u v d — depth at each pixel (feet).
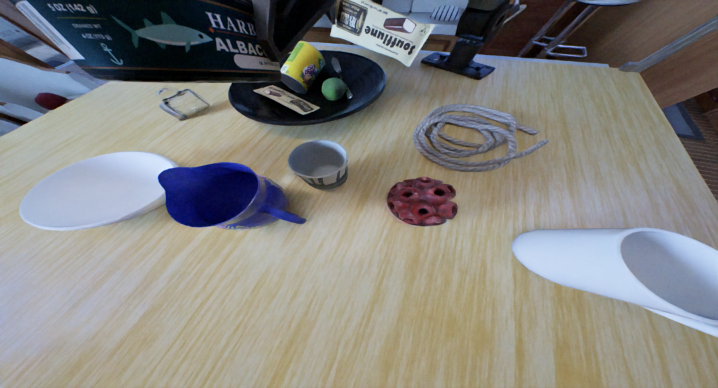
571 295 0.636
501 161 0.896
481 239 0.755
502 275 0.682
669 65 3.058
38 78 4.328
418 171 0.956
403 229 0.799
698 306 0.391
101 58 0.174
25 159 1.218
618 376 0.529
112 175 0.980
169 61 0.183
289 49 0.254
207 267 0.768
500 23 1.106
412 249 0.752
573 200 0.817
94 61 0.178
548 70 1.362
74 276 0.785
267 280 0.726
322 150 0.780
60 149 1.249
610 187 0.838
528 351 0.569
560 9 4.188
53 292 0.756
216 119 1.312
